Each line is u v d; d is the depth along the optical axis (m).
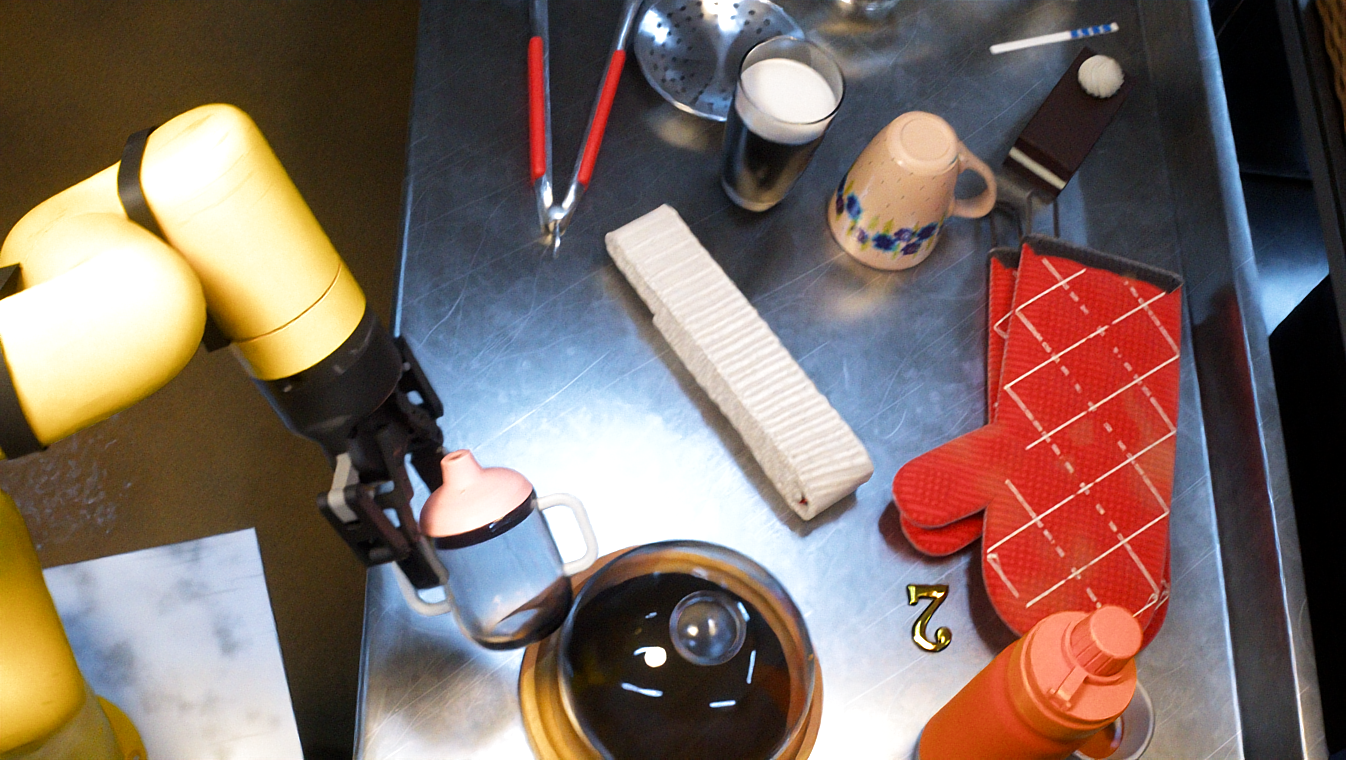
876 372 1.282
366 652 1.128
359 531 0.931
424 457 1.030
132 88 2.311
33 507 2.031
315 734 1.969
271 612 1.324
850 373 1.278
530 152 1.307
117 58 2.328
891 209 1.264
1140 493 1.220
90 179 0.863
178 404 2.121
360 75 2.378
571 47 1.369
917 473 1.200
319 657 2.010
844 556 1.212
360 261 2.250
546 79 1.321
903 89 1.404
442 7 1.366
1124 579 1.187
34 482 2.045
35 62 2.305
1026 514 1.200
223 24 2.380
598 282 1.278
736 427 1.239
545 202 1.278
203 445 2.102
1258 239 1.776
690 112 1.330
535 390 1.231
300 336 0.889
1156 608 1.212
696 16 1.395
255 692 1.294
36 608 0.999
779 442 1.190
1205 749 1.190
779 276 1.305
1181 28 1.402
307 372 0.901
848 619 1.192
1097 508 1.211
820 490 1.190
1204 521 1.271
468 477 0.996
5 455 0.777
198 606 1.316
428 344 1.233
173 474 2.079
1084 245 1.364
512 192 1.300
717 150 1.347
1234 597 1.235
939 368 1.292
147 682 1.283
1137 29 1.477
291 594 2.038
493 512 0.983
